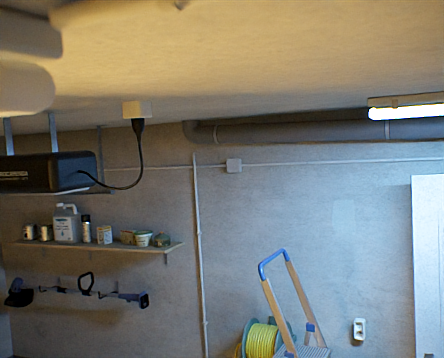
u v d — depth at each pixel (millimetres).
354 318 2901
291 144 2954
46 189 1416
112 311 3665
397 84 1330
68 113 1695
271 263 3087
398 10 476
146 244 3275
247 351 2878
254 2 416
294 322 3063
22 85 397
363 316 2877
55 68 702
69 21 373
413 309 2755
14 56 406
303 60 773
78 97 1149
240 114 2631
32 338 4049
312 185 2925
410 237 2722
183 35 531
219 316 3284
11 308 4117
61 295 3864
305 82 1122
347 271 2890
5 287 4113
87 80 855
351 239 2861
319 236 2939
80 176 1488
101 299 3697
